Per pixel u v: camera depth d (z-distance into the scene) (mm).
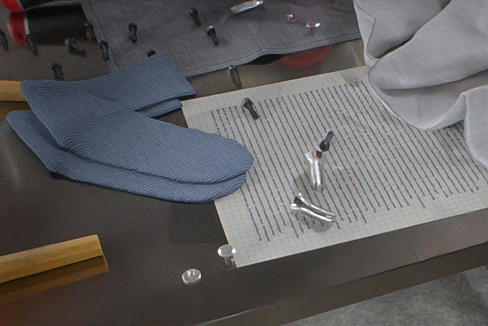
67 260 580
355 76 742
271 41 777
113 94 717
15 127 685
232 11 803
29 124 687
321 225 613
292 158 665
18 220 620
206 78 743
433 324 1419
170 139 674
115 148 667
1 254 596
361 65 755
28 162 666
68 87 709
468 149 660
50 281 578
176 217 621
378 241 602
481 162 655
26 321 554
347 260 589
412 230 609
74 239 583
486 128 658
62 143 662
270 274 581
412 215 619
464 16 752
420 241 601
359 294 588
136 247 600
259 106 713
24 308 562
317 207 608
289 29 796
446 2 798
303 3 828
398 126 692
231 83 738
